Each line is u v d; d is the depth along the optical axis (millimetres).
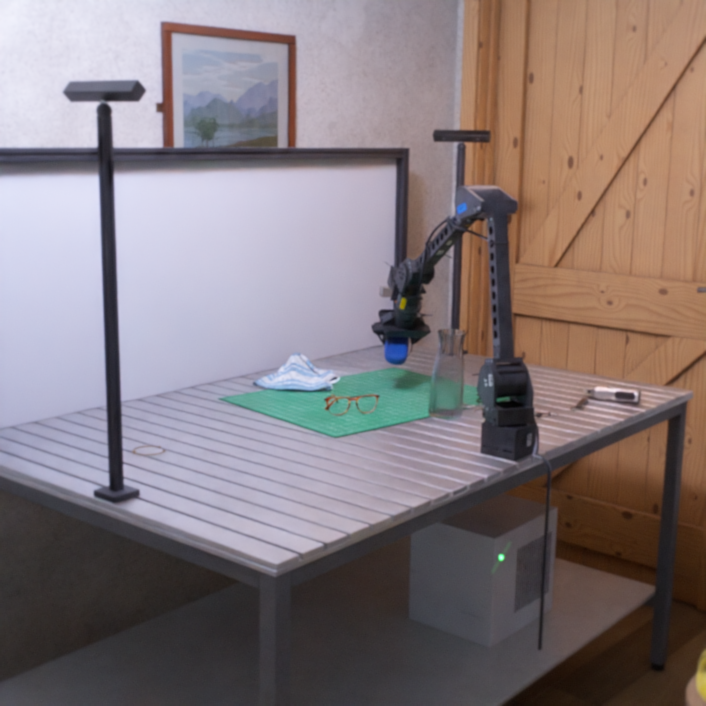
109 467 1952
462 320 3724
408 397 2726
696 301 3248
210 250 2798
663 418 2761
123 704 2348
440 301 3738
